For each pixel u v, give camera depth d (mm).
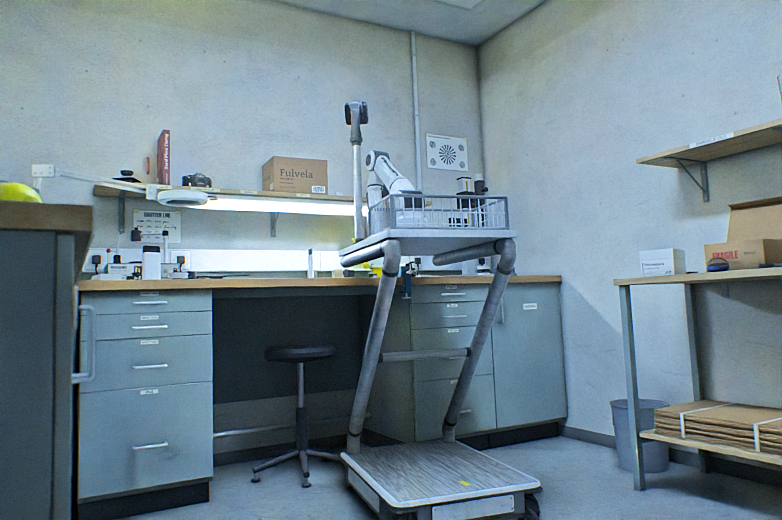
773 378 2243
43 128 2633
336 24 3402
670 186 2635
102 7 2805
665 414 2201
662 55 2680
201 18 3028
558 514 2025
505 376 2973
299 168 2951
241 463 2874
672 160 2446
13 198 853
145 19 2894
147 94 2861
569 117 3169
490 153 3754
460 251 2366
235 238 2993
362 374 2188
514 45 3567
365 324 3164
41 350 667
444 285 2854
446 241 2088
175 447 2203
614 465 2592
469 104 3809
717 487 2244
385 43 3549
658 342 2677
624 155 2854
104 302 2140
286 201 2907
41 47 2663
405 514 1829
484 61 3821
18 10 2634
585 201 3064
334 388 3100
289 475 2632
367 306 3146
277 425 2857
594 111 3020
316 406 3106
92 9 2782
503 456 2816
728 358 2395
